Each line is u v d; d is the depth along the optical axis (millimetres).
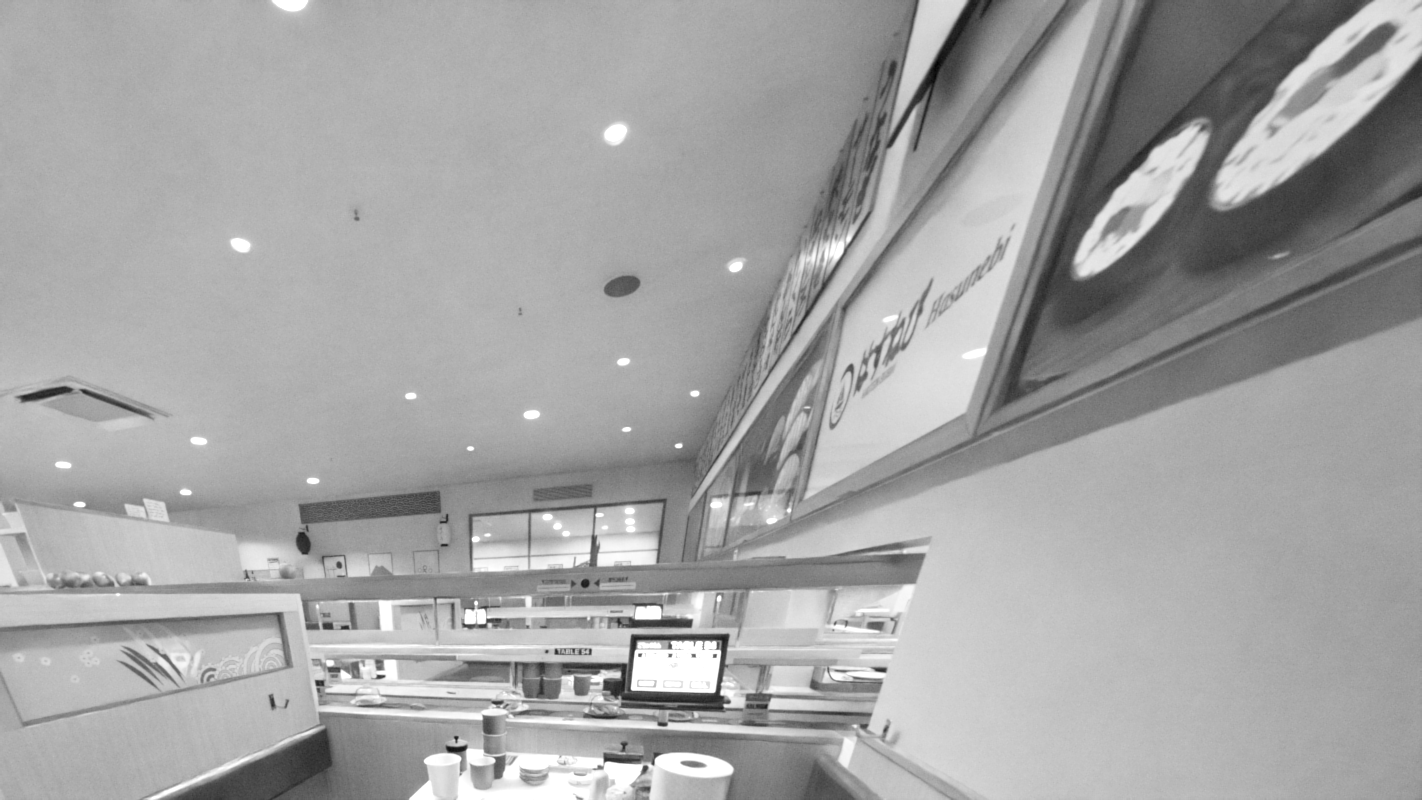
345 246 2244
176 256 2280
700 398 4125
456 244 2250
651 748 1472
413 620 2565
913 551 5802
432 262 2366
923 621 1008
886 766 1058
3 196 1923
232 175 1856
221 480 6452
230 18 1357
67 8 1325
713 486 4174
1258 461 484
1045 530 729
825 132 1744
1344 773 405
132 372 3402
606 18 1381
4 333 2879
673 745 1448
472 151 1782
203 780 1266
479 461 5869
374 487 7087
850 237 1589
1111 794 592
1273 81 493
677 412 4434
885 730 1071
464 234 2189
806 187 1981
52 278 2409
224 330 2908
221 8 1334
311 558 8146
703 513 4572
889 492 1203
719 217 2128
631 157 1824
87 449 5039
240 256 2291
